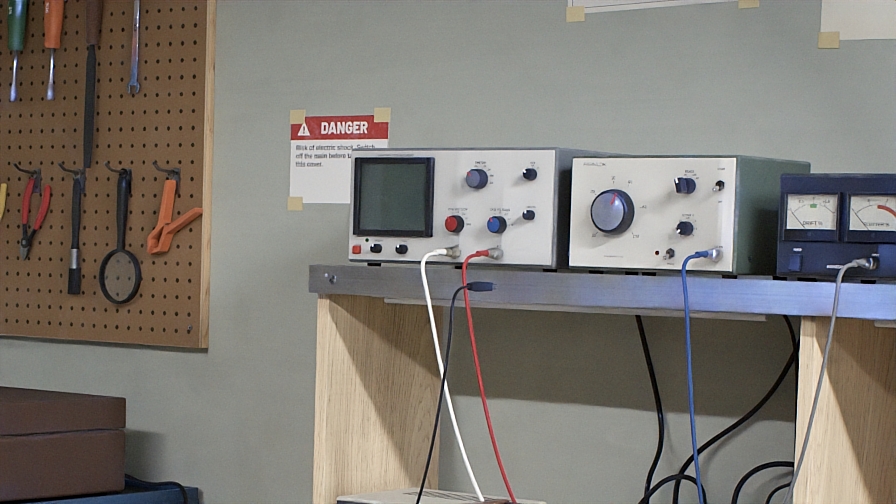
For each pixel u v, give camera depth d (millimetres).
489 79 2979
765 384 2733
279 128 3223
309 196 3192
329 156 3164
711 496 2790
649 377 2841
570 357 2917
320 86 3170
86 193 3456
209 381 3338
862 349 2458
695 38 2772
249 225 3270
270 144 3236
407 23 3063
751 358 2744
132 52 3363
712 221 2438
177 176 3326
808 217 2363
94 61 3403
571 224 2558
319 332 2820
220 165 3302
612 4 2847
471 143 3003
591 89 2875
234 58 3273
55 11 3443
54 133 3497
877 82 2616
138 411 3438
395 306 2911
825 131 2663
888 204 2301
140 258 3387
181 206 3327
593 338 2893
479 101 2991
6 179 3574
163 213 3322
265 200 3248
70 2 3459
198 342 3318
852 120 2639
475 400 3020
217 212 3310
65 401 3192
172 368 3386
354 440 2868
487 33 2977
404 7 3065
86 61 3414
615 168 2515
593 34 2869
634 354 2853
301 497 3231
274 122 3229
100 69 3423
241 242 3282
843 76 2644
